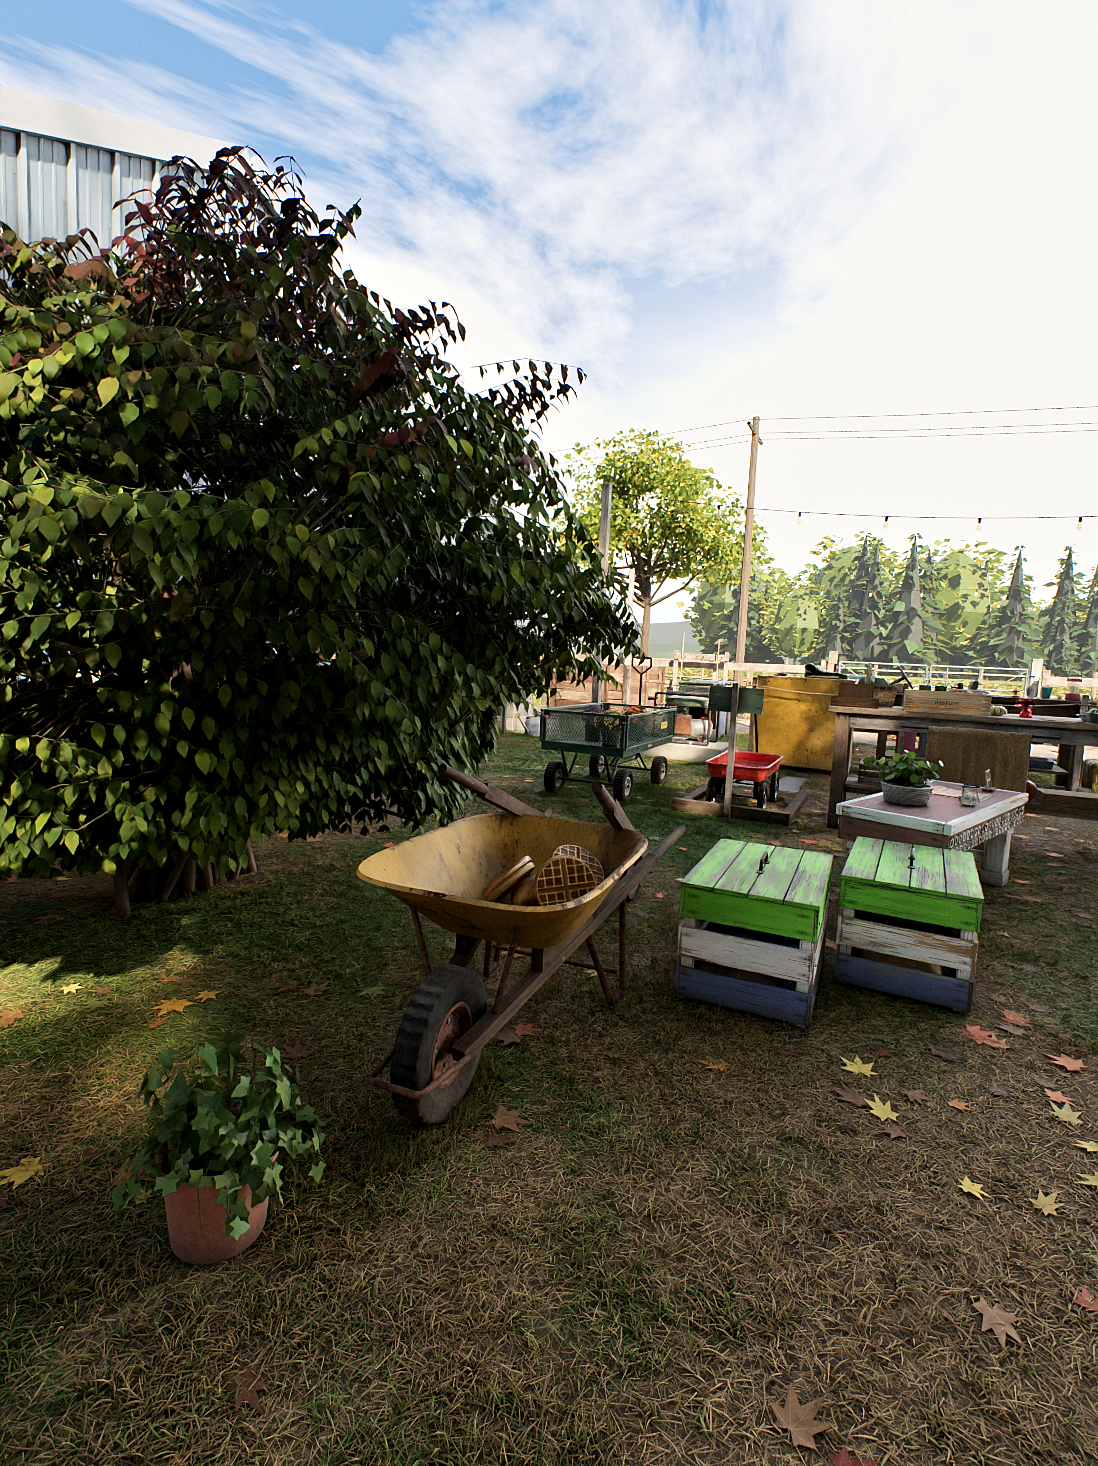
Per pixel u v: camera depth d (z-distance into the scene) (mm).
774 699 7156
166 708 1689
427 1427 971
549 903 1987
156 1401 981
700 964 2415
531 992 1789
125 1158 1441
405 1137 1544
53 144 4696
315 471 1861
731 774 4799
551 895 1996
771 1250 1287
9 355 1328
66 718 1818
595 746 5114
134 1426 952
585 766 6858
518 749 7796
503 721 9269
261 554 1545
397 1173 1427
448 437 1704
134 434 1536
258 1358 1055
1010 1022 2179
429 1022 1497
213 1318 1111
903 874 2393
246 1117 1205
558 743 5239
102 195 5000
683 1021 2090
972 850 3696
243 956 2380
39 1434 927
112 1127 1528
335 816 2566
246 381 1367
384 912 2822
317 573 1653
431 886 1960
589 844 2251
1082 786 6464
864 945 2343
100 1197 1336
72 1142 1481
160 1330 1078
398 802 2555
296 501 1891
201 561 1523
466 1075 1675
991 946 2777
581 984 2306
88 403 1475
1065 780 6597
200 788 1891
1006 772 4175
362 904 2918
